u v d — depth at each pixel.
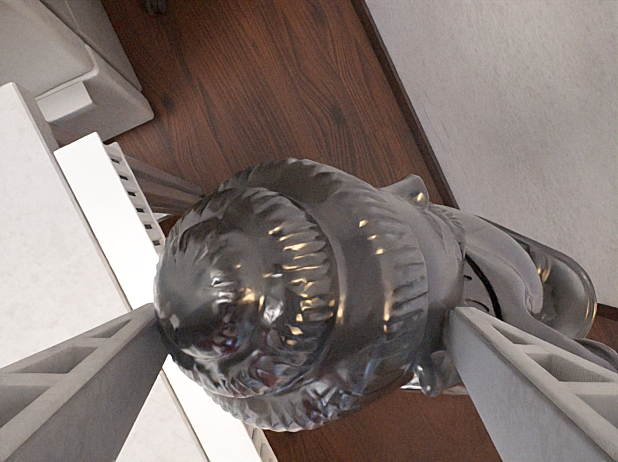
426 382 0.094
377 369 0.079
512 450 0.071
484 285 0.125
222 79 1.099
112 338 0.080
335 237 0.080
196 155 1.101
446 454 1.140
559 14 0.524
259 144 1.106
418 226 0.097
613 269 0.636
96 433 0.066
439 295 0.096
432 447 1.138
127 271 0.328
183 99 1.097
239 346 0.073
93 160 0.326
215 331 0.071
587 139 0.571
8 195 0.321
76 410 0.060
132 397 0.080
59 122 0.745
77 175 0.326
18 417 0.054
